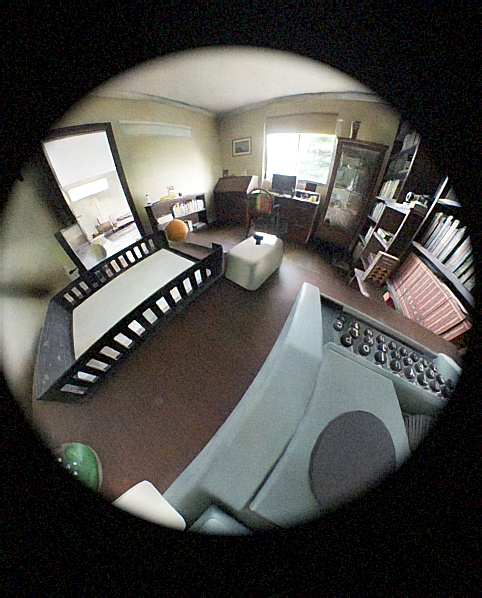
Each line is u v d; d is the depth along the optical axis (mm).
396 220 650
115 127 727
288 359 60
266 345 159
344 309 142
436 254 254
